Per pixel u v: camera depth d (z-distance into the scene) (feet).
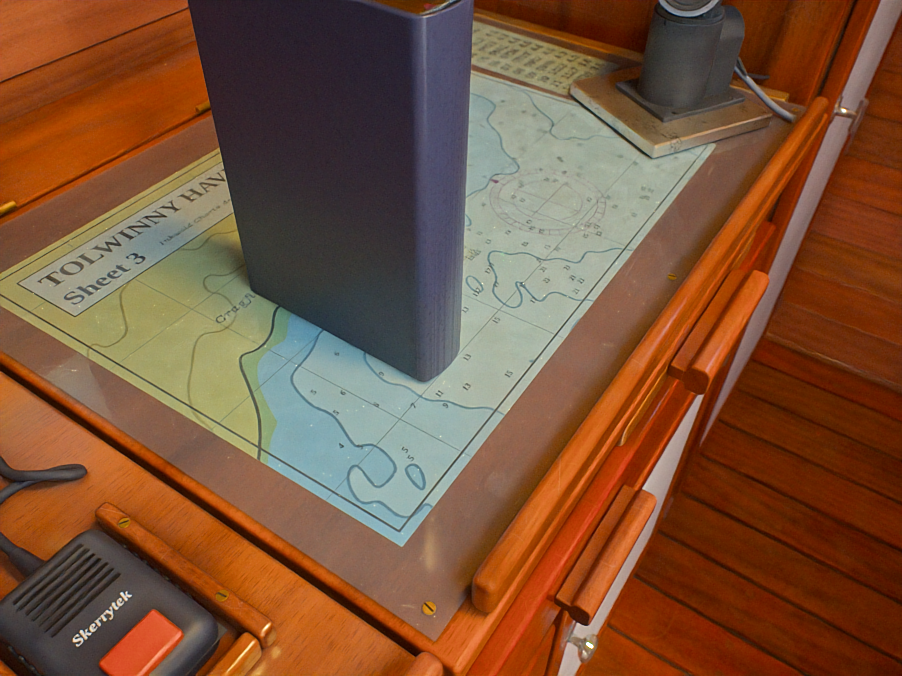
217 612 1.240
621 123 2.372
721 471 4.956
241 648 1.168
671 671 4.030
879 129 4.899
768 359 5.697
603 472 1.994
